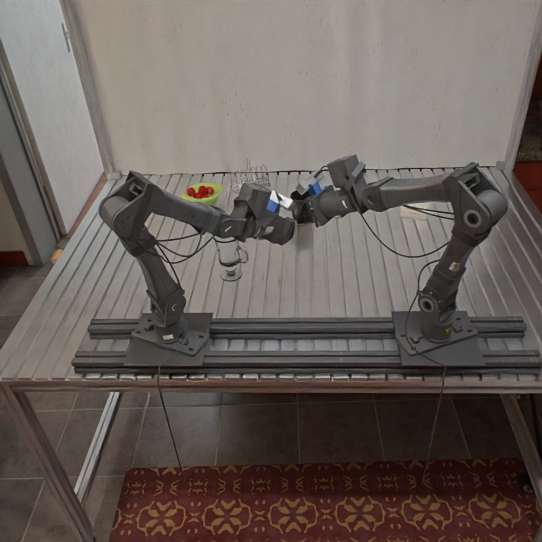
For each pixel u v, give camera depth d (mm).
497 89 1924
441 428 2202
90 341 1415
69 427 2297
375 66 1891
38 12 3232
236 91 1967
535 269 1570
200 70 1933
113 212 1059
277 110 2009
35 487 2077
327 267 1627
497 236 1713
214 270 1640
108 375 1315
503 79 1901
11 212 3060
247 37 1852
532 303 1450
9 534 1932
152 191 1072
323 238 1774
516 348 1321
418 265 1611
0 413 2376
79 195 3758
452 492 1977
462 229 1054
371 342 1362
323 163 2133
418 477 2032
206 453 2161
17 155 3004
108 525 1940
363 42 1848
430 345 1265
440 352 1259
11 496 2051
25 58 3048
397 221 1813
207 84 1963
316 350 1349
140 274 1644
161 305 1236
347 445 2159
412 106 1976
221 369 1292
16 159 2991
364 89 1947
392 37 1827
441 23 1798
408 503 1952
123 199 1095
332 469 2076
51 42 3398
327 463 2098
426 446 2138
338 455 2124
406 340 1282
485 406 2279
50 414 2358
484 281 1535
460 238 1080
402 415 2263
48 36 3357
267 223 1349
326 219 1339
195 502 1995
